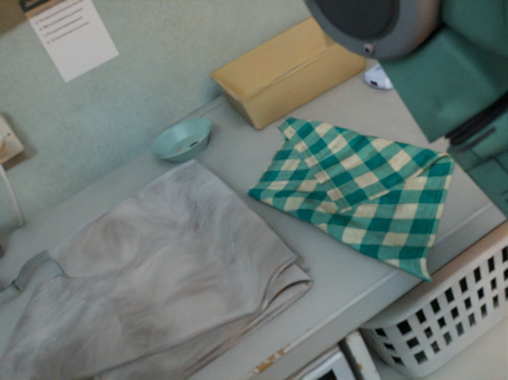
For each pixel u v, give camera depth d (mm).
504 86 335
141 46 1053
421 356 1015
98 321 720
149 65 1072
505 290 979
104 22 1010
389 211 694
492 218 652
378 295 621
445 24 339
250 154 927
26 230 1024
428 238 634
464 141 370
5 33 952
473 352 989
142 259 782
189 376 614
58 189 1089
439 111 367
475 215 639
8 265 952
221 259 712
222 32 1107
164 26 1057
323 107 953
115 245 808
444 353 969
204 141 983
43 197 1083
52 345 729
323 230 703
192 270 724
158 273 746
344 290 626
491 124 350
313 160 839
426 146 766
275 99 954
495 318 995
